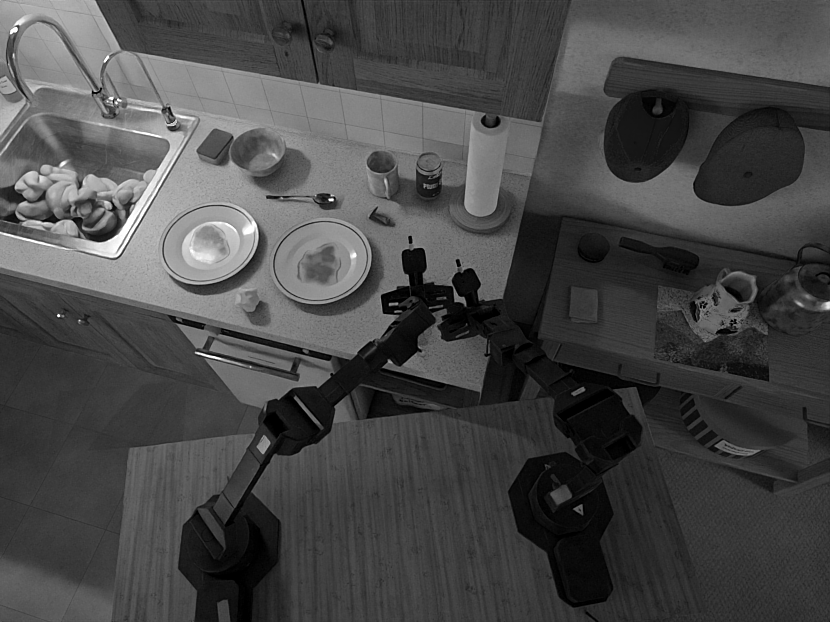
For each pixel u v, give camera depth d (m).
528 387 1.847
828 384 1.424
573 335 1.508
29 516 2.124
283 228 1.537
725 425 1.850
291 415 1.047
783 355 1.462
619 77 1.252
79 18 1.548
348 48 0.987
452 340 1.253
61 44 1.651
